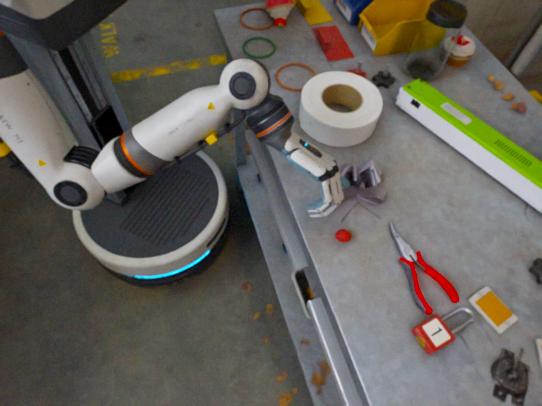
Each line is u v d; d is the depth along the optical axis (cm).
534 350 52.8
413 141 72.9
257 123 51.9
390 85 81.3
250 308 134.7
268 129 51.8
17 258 142.4
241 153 137.5
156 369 123.3
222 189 130.2
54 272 139.9
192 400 118.8
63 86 85.1
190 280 139.7
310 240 61.0
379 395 49.2
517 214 64.7
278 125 51.7
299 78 81.7
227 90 49.5
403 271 58.6
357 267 58.7
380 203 64.1
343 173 64.2
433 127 72.9
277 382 122.2
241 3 236.7
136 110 185.1
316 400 102.0
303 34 90.1
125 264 115.1
